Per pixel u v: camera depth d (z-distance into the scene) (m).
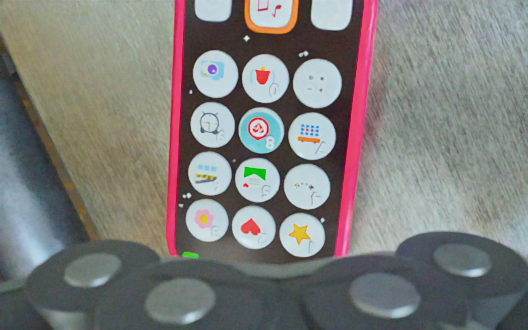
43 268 0.063
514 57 0.197
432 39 0.202
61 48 0.238
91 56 0.235
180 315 0.052
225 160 0.210
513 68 0.197
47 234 0.270
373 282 0.057
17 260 0.266
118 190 0.246
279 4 0.191
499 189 0.207
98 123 0.241
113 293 0.057
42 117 0.247
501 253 0.064
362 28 0.187
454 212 0.213
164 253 0.247
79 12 0.233
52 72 0.241
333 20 0.188
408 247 0.066
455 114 0.206
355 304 0.054
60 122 0.246
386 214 0.219
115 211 0.248
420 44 0.203
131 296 0.056
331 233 0.206
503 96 0.200
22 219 0.266
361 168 0.218
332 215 0.204
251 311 0.053
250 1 0.194
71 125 0.245
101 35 0.232
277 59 0.196
